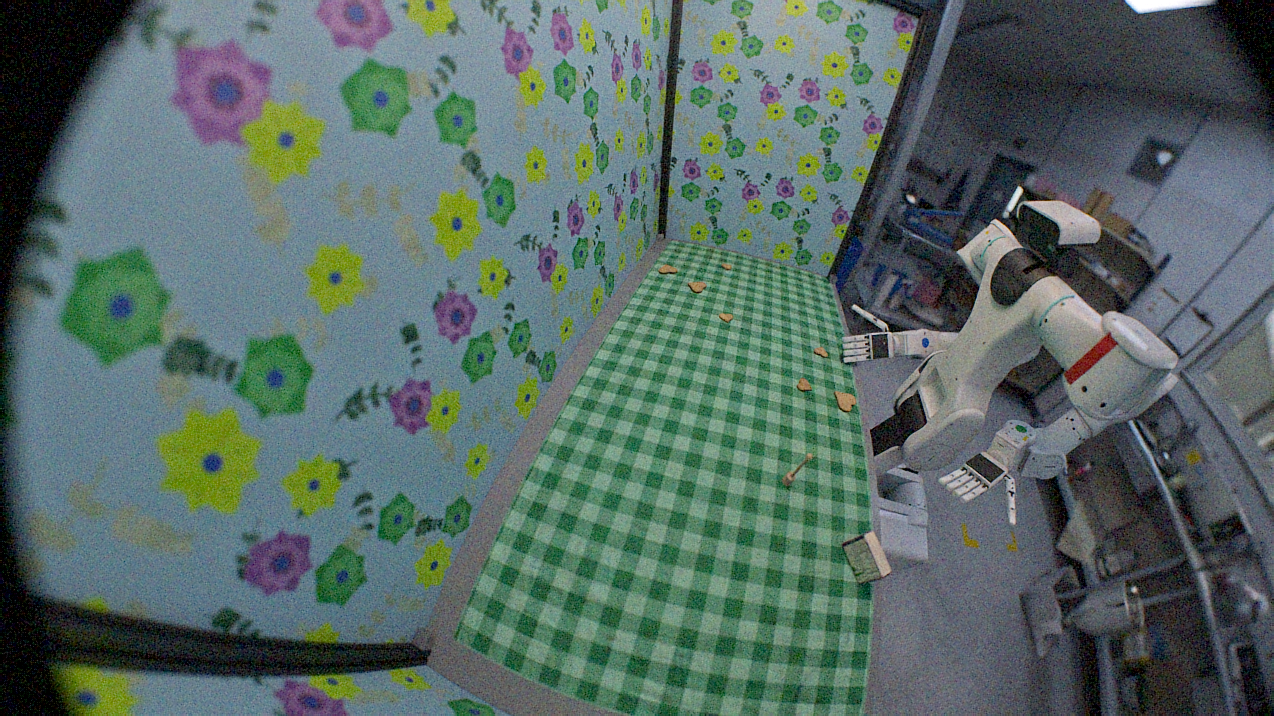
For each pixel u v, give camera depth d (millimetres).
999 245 360
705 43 575
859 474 595
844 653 383
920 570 1093
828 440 643
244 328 97
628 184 745
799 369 772
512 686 326
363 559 243
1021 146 1545
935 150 2724
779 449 620
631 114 592
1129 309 790
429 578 365
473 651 347
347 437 220
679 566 471
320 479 189
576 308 699
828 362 802
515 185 362
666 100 742
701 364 751
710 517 525
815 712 326
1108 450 977
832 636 402
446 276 309
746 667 376
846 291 2130
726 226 1108
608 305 875
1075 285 1306
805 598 444
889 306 1934
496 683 324
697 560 479
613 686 349
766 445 624
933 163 2886
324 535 191
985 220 2548
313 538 177
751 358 780
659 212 1099
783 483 574
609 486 546
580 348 756
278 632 115
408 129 170
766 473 585
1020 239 1934
